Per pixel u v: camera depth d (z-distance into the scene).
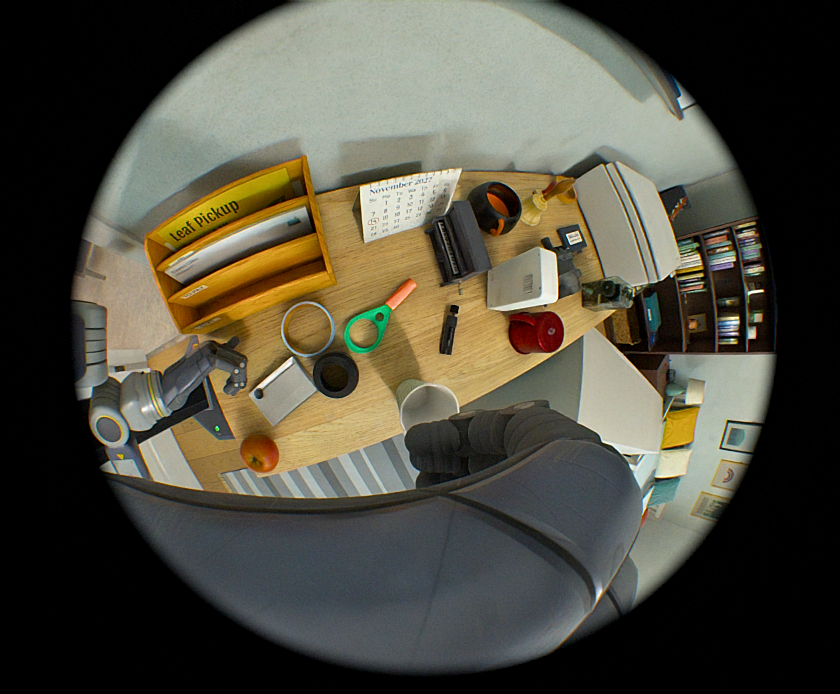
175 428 0.766
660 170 0.491
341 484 1.054
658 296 1.266
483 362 0.429
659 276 0.380
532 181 0.501
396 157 0.352
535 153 0.424
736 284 0.510
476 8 0.064
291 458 0.323
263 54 0.067
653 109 0.164
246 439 0.261
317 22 0.056
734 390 0.567
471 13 0.072
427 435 0.067
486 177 0.457
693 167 0.378
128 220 0.113
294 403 0.321
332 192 0.363
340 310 0.363
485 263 0.315
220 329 0.300
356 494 1.072
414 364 0.392
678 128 0.182
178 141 0.095
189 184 0.168
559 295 0.429
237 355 0.253
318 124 0.210
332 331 0.335
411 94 0.206
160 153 0.086
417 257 0.402
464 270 0.343
